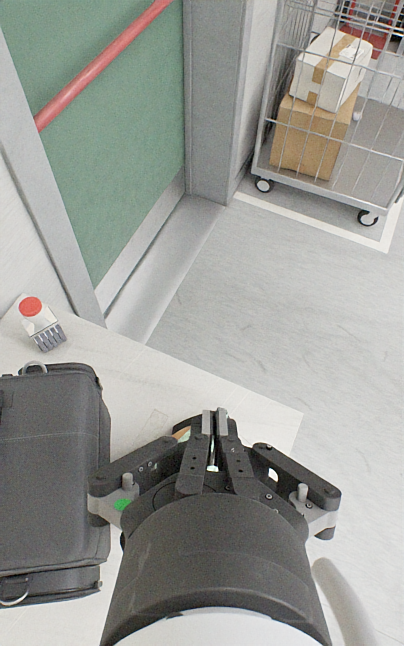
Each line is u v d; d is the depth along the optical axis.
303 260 1.976
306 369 1.716
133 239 1.760
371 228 2.091
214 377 0.765
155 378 0.759
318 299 1.878
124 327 1.761
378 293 1.909
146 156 1.582
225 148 1.818
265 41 1.720
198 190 2.092
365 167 2.054
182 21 1.443
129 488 0.207
